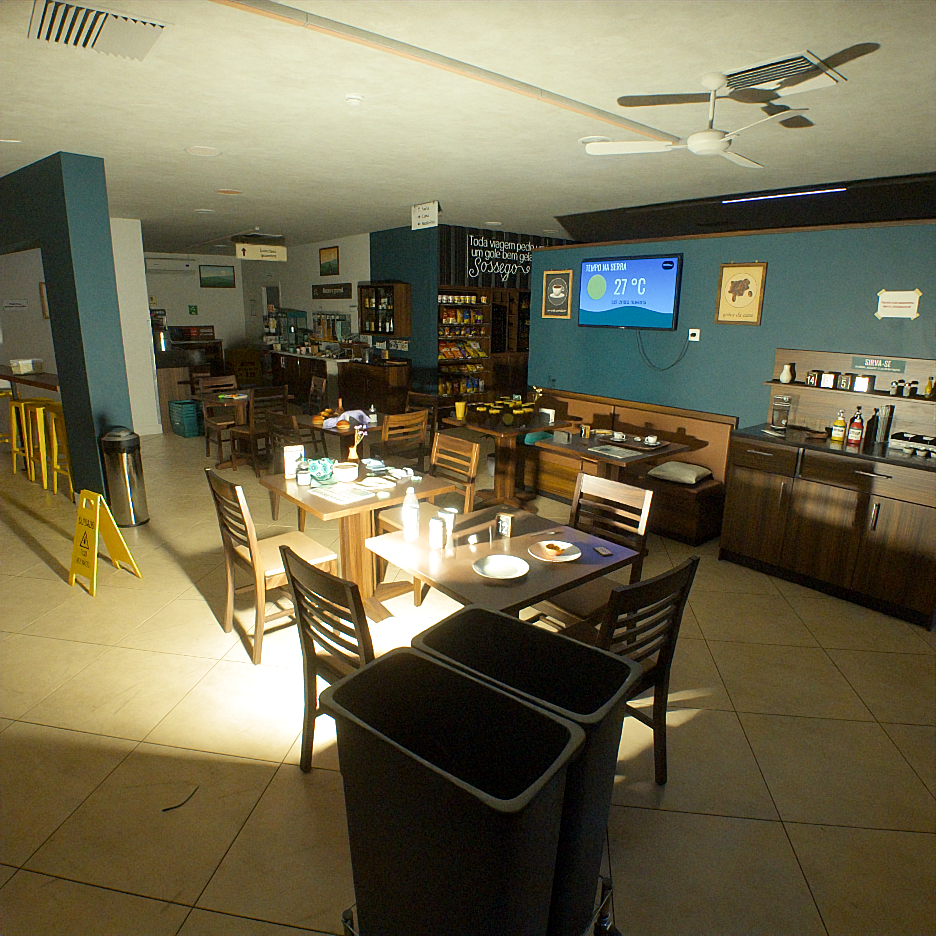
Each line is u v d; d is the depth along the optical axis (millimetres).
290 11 2102
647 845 1889
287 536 3230
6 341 6719
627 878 1773
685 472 4293
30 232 4585
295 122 3484
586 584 2712
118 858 1796
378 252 8638
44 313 6885
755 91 2788
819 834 1916
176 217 7189
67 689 2613
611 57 2515
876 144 3610
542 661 1536
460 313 8297
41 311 6877
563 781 1142
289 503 5218
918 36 2157
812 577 3683
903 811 1997
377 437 7913
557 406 5571
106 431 4606
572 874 1333
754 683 2744
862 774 2174
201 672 2777
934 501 3064
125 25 2189
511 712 1251
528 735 1231
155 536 4418
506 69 2676
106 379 4542
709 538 4481
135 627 3152
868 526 3336
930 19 2020
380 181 5161
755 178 4714
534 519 2690
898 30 2124
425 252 7784
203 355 8143
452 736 1379
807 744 2340
